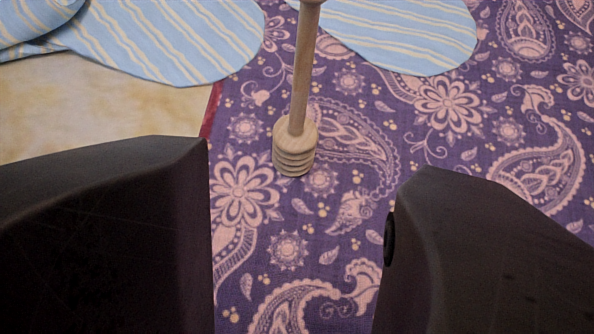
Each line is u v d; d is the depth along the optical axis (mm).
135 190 61
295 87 159
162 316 74
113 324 63
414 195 61
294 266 190
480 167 219
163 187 66
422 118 231
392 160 218
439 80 244
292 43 249
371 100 234
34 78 227
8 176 55
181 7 254
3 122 214
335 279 188
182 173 74
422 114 232
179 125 220
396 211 62
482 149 224
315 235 197
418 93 238
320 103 231
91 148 73
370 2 265
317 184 209
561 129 234
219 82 232
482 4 275
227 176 207
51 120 216
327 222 200
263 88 233
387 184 211
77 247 53
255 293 183
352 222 201
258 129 221
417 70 242
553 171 221
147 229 65
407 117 230
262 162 212
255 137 218
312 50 141
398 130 226
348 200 206
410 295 51
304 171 208
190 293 85
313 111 228
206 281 101
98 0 248
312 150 195
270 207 202
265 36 250
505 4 277
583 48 263
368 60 244
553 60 257
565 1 282
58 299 52
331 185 209
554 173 221
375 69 244
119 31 241
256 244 193
